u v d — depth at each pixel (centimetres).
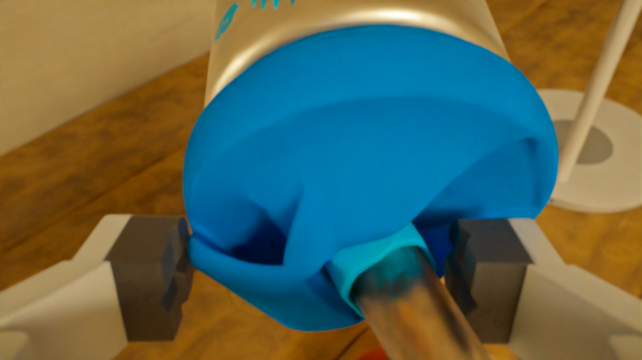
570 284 7.8
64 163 56.2
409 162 8.6
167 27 66.6
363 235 8.9
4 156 57.3
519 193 10.6
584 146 53.2
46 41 56.1
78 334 8.0
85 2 57.3
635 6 37.0
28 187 53.6
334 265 9.3
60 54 57.9
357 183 8.7
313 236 8.8
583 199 48.0
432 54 8.0
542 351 8.4
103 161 56.2
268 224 10.4
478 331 9.0
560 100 59.0
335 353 39.3
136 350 40.0
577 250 45.7
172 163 55.7
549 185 10.4
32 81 57.0
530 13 78.4
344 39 8.2
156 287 8.5
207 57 71.5
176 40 68.6
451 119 8.3
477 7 10.4
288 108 8.0
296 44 9.0
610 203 47.5
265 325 41.2
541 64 67.8
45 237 48.6
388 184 8.7
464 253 9.4
